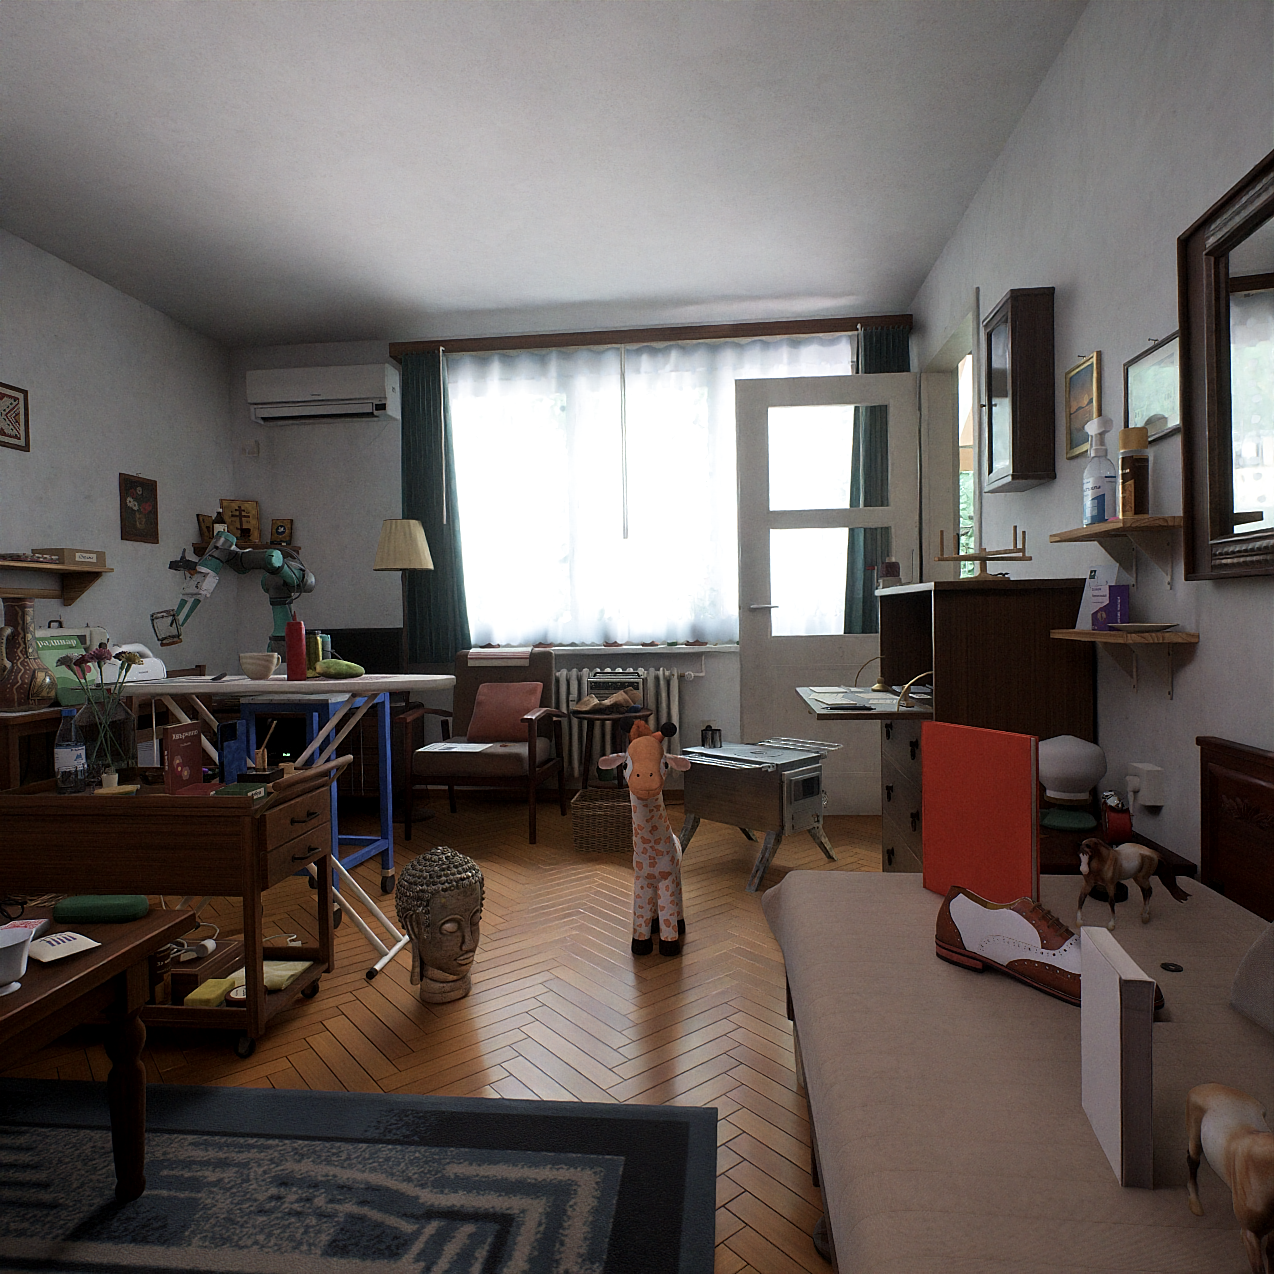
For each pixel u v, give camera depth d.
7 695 2.773
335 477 4.791
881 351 4.241
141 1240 1.398
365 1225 1.423
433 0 2.142
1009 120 2.721
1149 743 1.943
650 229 3.445
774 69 2.441
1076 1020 1.057
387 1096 1.805
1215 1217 0.714
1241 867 1.516
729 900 3.007
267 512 4.839
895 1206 0.736
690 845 3.726
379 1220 1.434
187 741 2.138
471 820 4.259
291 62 2.370
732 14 2.213
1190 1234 0.696
